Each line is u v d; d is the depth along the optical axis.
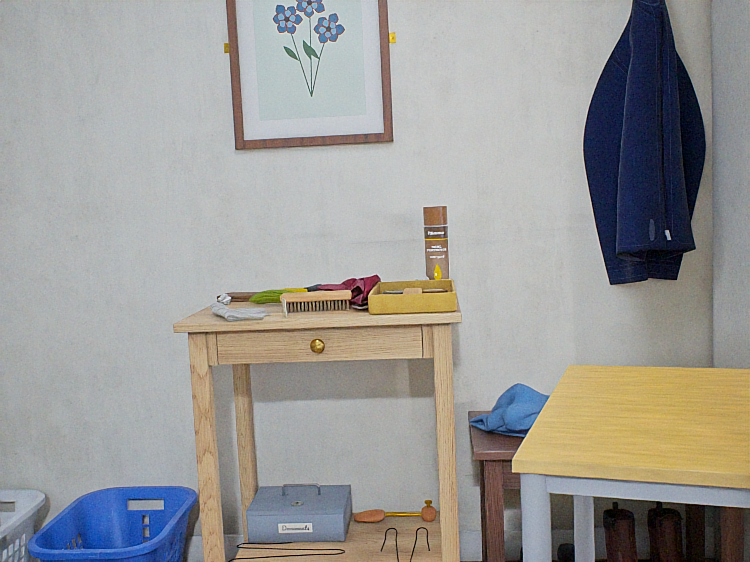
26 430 2.489
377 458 2.421
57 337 2.452
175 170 2.375
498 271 2.340
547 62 2.271
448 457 1.920
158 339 2.431
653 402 1.325
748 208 2.000
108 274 2.421
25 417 2.485
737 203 2.071
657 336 2.328
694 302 2.311
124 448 2.473
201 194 2.377
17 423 2.489
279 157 2.350
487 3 2.266
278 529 2.198
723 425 1.183
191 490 2.403
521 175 2.308
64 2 2.348
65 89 2.373
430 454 2.409
